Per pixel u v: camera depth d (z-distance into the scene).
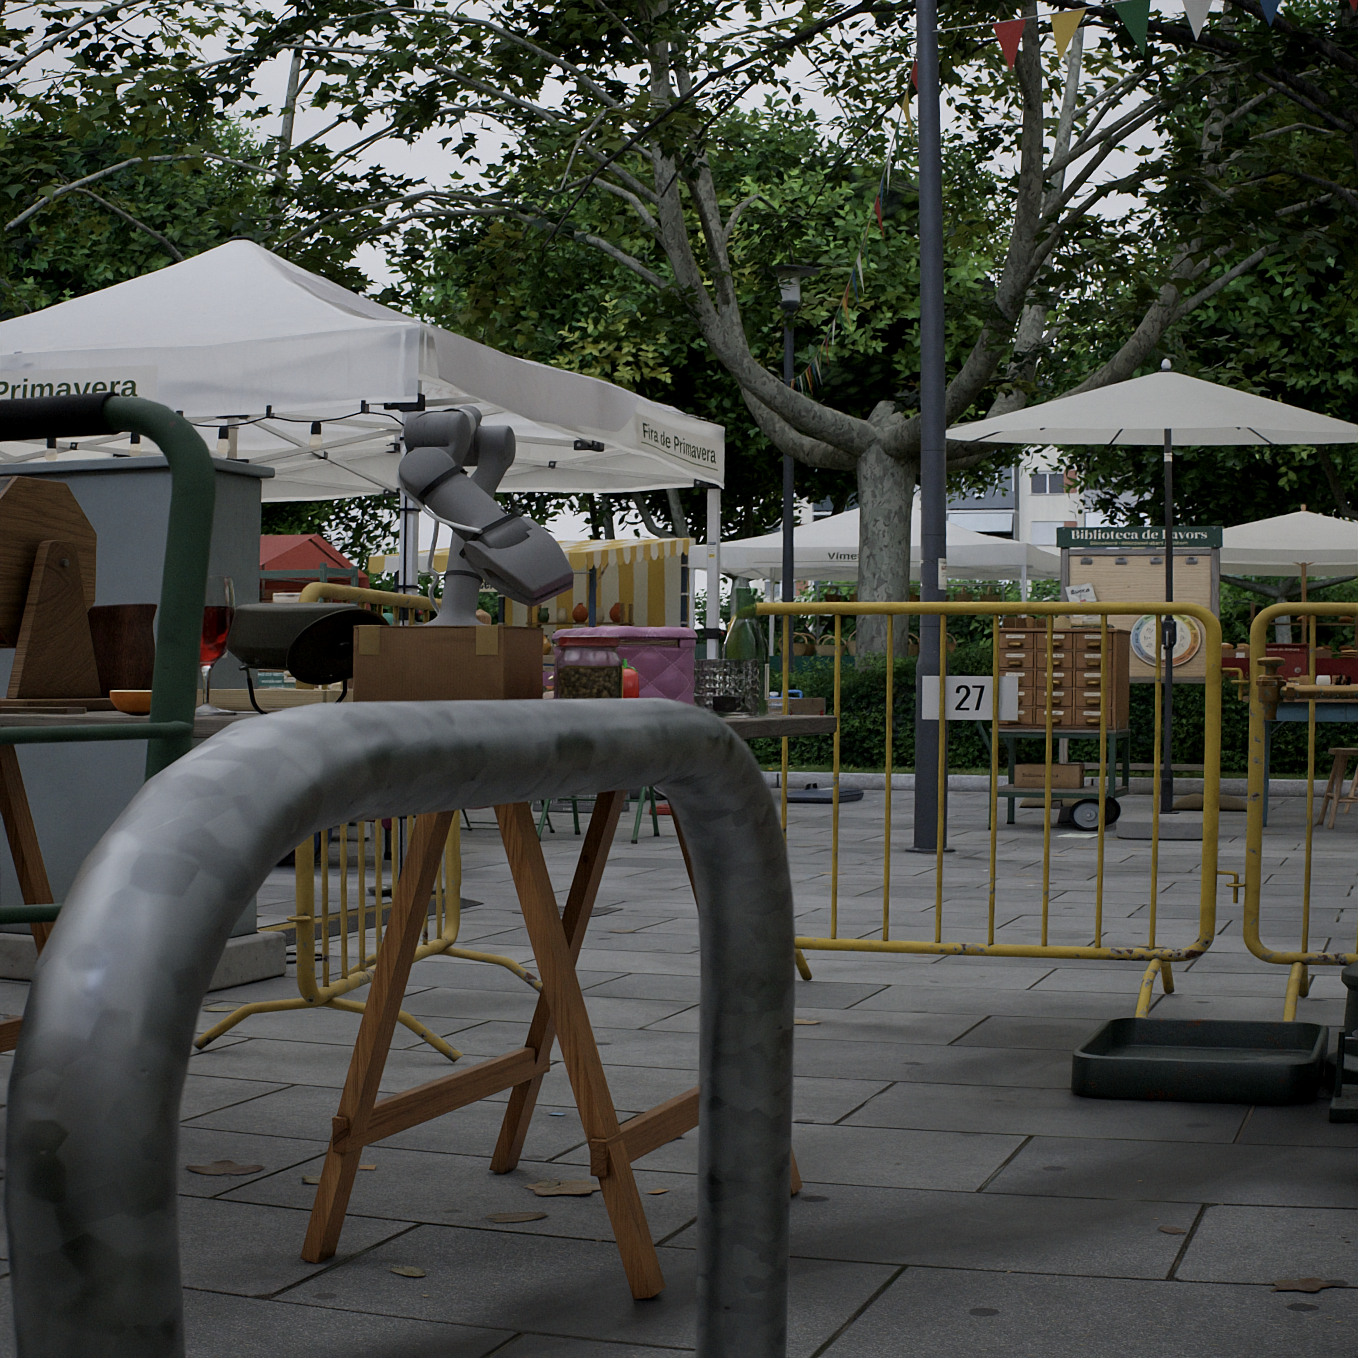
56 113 14.749
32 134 14.727
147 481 4.746
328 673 2.534
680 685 2.569
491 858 8.484
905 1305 2.338
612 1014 4.515
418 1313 2.293
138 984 0.586
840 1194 2.889
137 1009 0.584
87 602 2.992
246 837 0.632
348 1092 2.467
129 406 1.260
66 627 2.884
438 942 4.658
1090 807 10.185
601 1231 2.679
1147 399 9.247
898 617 16.370
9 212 15.093
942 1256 2.553
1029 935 5.954
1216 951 5.554
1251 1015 4.450
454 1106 2.734
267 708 3.000
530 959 5.405
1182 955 4.513
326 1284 2.400
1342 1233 2.606
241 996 4.680
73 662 2.901
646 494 43.892
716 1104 1.141
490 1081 2.838
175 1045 0.591
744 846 1.108
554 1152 3.152
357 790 0.696
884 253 30.920
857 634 16.478
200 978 0.604
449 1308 2.316
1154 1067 3.530
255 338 7.184
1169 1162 3.057
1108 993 4.812
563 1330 2.240
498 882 7.484
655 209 32.029
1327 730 13.904
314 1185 2.900
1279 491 48.601
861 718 14.842
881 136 18.509
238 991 4.755
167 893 0.604
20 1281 0.574
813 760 15.068
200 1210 2.733
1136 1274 2.449
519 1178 2.975
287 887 7.184
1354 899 6.860
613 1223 2.369
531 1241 2.624
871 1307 2.332
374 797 0.711
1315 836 9.772
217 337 7.369
